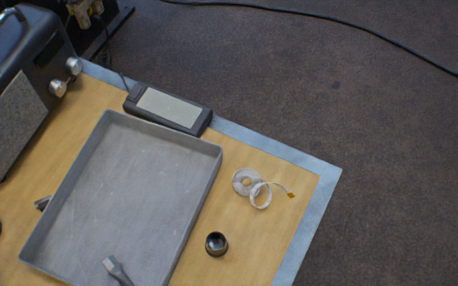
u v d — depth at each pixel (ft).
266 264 1.994
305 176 2.206
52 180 2.209
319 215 2.102
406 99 5.232
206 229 2.078
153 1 6.085
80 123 2.374
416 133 5.000
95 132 2.222
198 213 2.078
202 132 2.306
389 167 4.794
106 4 5.538
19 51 1.984
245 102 5.231
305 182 2.190
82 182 2.188
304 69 5.464
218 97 5.270
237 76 5.421
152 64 5.530
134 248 2.022
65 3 4.837
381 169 4.783
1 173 2.094
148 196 2.148
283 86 5.339
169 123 2.283
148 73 5.461
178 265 1.995
